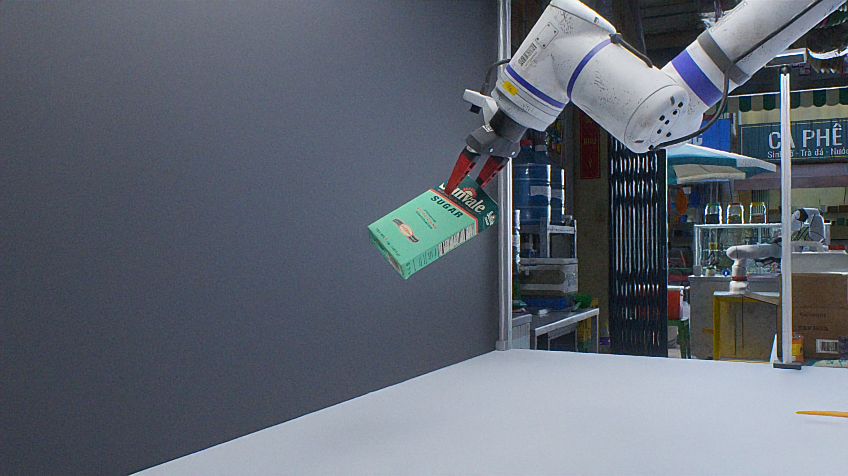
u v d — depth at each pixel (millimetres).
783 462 1028
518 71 1052
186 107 1080
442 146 1841
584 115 5802
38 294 870
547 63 1029
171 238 1052
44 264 877
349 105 1466
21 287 851
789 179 1818
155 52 1029
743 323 6646
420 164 1735
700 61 1046
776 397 1466
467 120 1978
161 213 1036
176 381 1059
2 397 830
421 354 1732
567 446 1114
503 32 2172
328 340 1396
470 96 1131
